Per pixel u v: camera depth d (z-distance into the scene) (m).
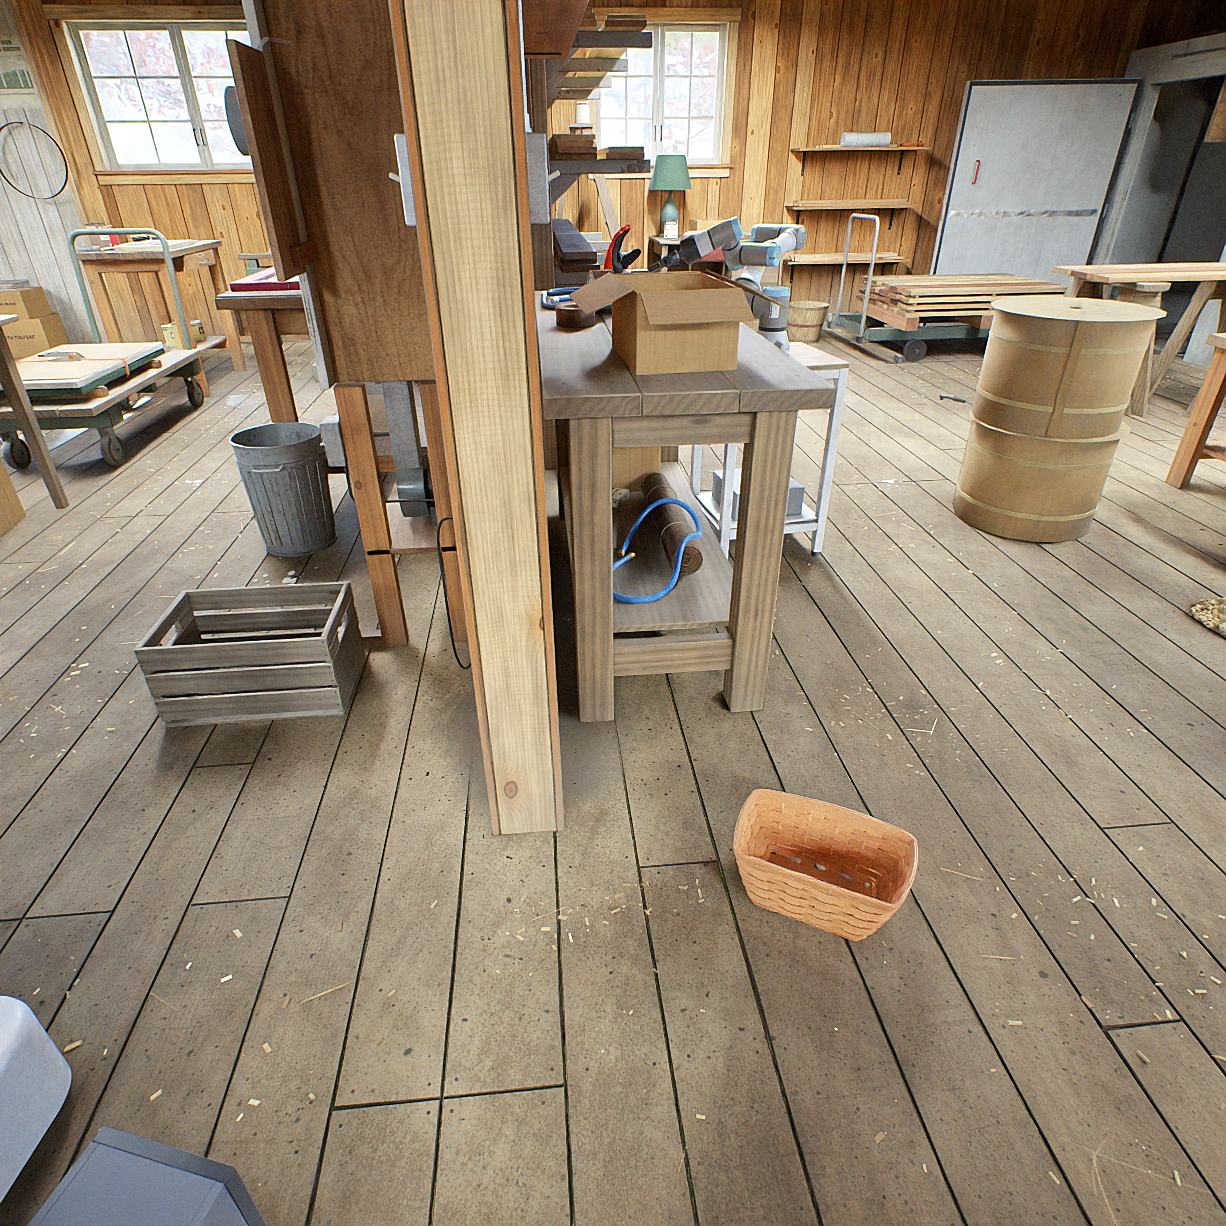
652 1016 1.249
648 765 1.778
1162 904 1.428
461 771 1.765
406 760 1.800
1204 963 1.321
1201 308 4.298
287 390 2.767
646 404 1.458
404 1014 1.256
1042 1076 1.160
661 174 5.739
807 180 6.121
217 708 1.897
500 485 1.200
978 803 1.659
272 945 1.373
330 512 2.815
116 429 4.194
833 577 2.584
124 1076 1.175
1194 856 1.527
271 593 2.067
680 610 1.947
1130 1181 1.039
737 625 1.813
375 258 1.746
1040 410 2.598
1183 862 1.514
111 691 2.056
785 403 1.483
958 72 5.841
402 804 1.674
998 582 2.542
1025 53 5.820
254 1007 1.275
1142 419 4.150
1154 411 4.284
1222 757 1.781
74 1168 0.753
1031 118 5.671
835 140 5.996
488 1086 1.156
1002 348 2.646
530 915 1.421
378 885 1.486
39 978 1.320
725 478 2.478
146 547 2.852
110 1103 1.141
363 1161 1.070
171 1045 1.216
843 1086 1.150
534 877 1.497
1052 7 5.686
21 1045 1.038
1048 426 2.607
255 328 2.651
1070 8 5.700
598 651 1.807
